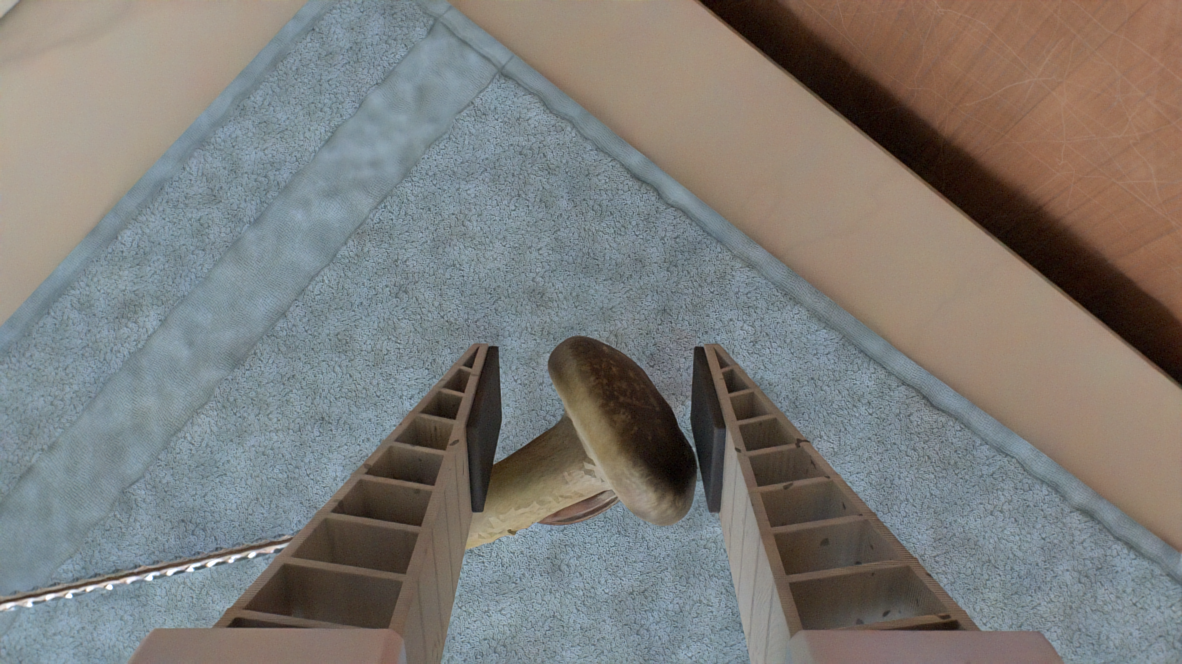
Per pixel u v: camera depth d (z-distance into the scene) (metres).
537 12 0.332
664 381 0.300
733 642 0.283
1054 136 0.281
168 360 0.305
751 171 0.318
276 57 0.327
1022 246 0.343
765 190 0.316
